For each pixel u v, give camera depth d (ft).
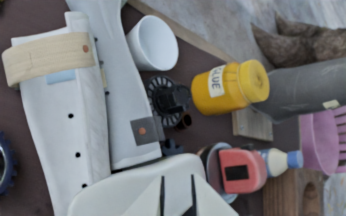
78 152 1.551
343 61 1.770
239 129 2.174
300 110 1.995
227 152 1.802
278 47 8.302
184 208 1.418
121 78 1.452
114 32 1.521
